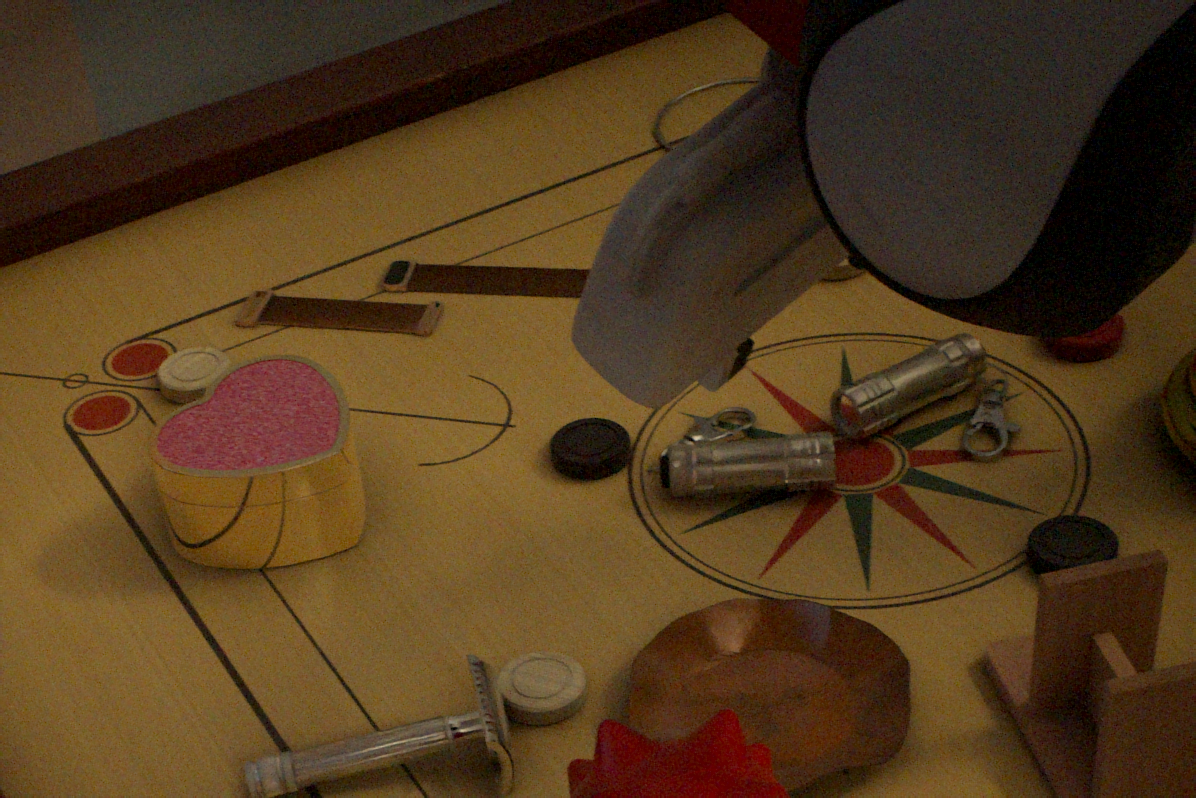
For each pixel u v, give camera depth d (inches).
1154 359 34.28
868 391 33.28
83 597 33.33
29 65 43.70
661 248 24.64
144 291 39.18
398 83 41.85
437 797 29.45
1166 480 32.21
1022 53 17.33
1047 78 17.30
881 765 28.88
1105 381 34.03
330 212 40.31
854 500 32.75
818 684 30.02
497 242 38.92
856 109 18.66
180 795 30.06
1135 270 18.38
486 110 42.26
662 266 24.98
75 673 32.11
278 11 45.31
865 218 19.26
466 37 42.82
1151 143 17.20
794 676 30.19
